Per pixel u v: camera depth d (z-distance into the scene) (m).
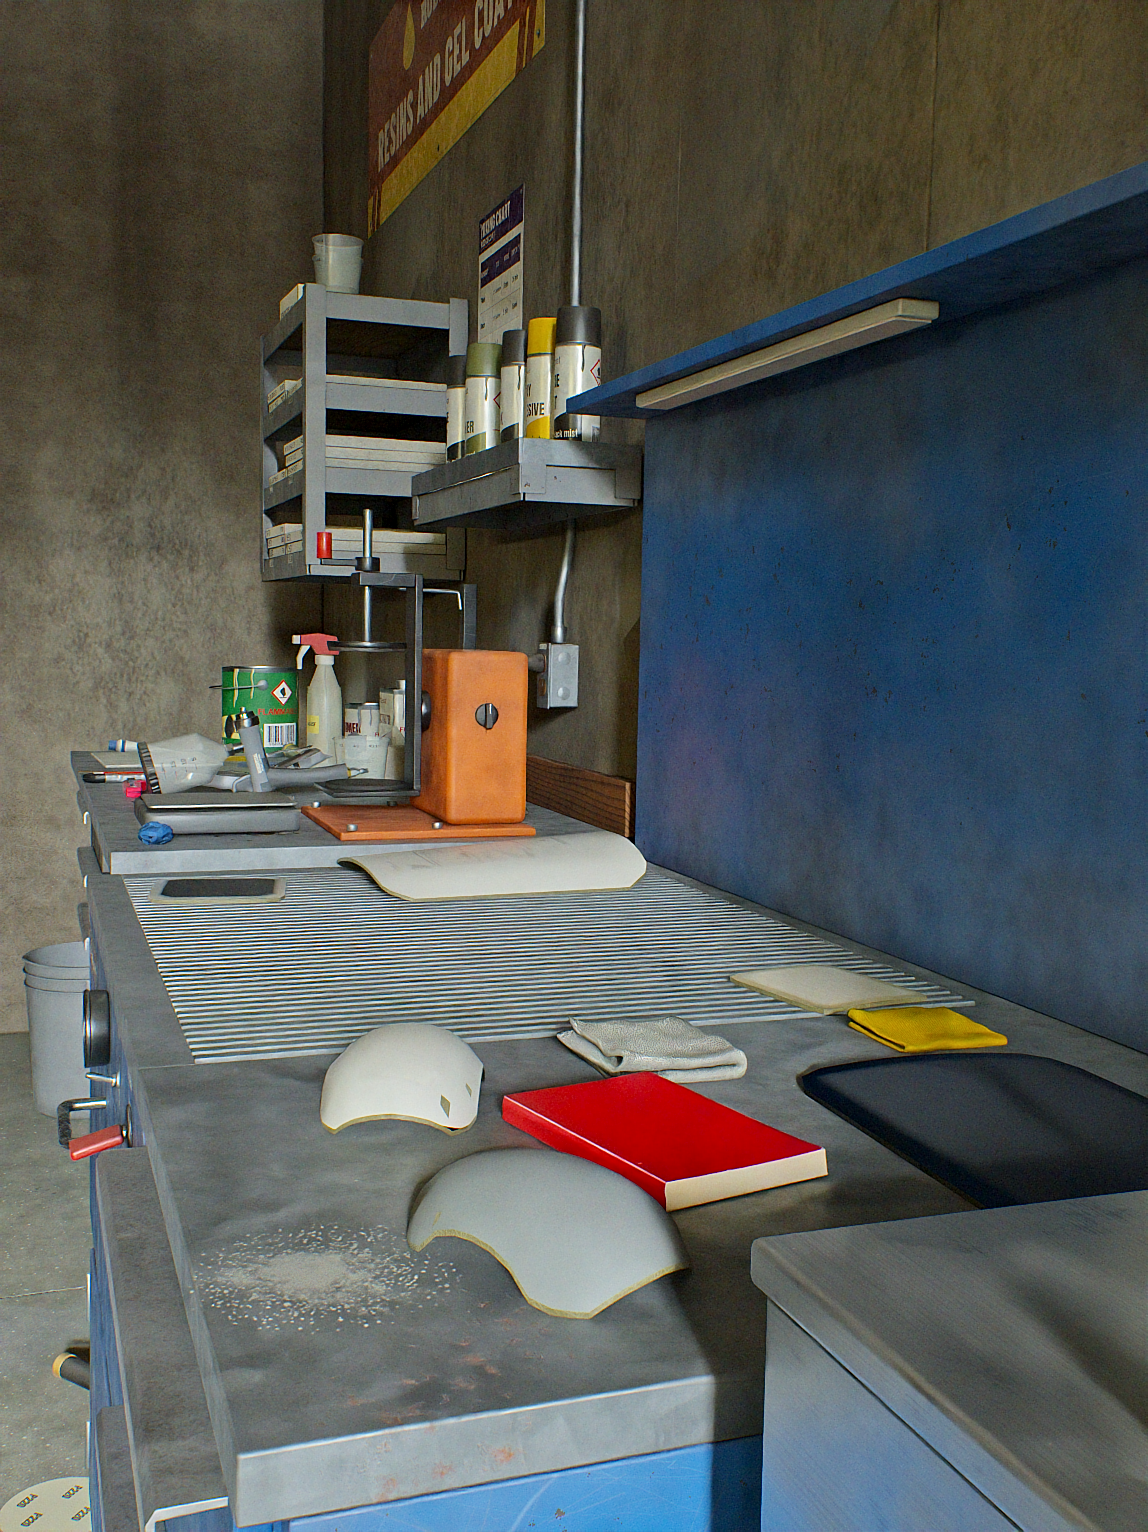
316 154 4.426
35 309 4.207
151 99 4.261
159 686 4.408
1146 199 1.013
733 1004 1.298
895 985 1.363
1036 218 1.100
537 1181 0.746
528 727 2.726
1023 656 1.304
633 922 1.655
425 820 2.235
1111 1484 0.409
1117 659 1.194
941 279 1.243
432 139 3.295
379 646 2.183
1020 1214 0.596
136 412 4.320
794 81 1.773
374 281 3.853
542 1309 0.704
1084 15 1.297
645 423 2.084
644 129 2.194
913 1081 1.047
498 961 1.446
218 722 4.475
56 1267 2.803
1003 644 1.331
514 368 2.349
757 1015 1.263
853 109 1.650
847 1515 0.511
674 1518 0.649
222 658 4.462
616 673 2.319
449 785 2.176
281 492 3.254
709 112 1.989
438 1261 0.759
